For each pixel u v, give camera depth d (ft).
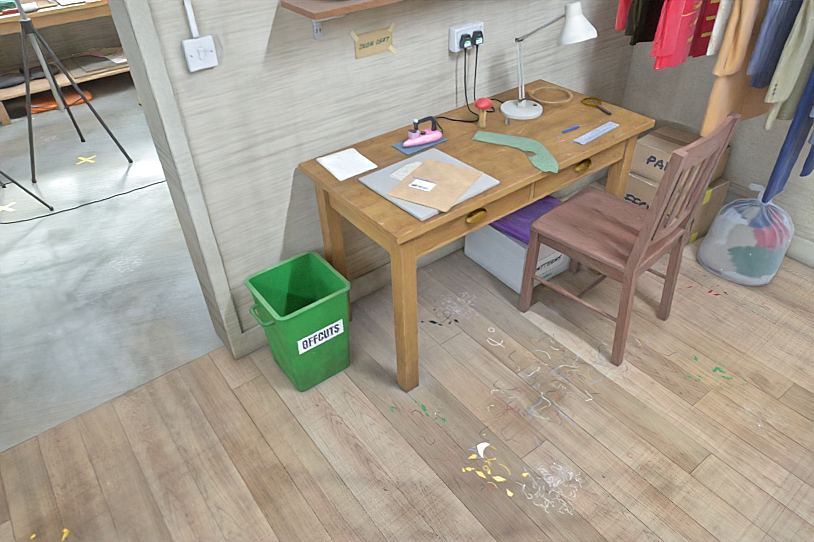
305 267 7.362
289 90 6.356
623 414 6.861
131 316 8.519
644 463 6.342
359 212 5.999
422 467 6.395
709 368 7.374
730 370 7.337
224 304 7.185
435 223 5.788
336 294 6.633
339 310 6.853
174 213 10.733
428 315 8.325
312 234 7.553
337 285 6.992
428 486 6.212
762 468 6.249
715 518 5.829
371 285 8.672
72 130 13.835
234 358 7.781
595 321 8.116
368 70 6.850
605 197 7.870
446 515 5.948
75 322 8.456
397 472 6.356
